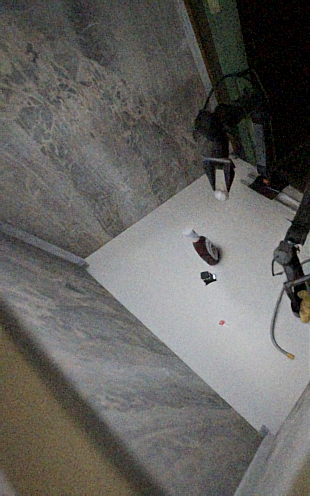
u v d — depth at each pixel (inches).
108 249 40.96
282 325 35.46
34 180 29.42
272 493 10.39
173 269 39.47
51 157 29.54
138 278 38.46
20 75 24.20
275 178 49.61
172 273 39.10
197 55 35.97
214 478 16.34
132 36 29.52
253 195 48.39
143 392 19.55
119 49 29.20
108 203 38.14
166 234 42.91
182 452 16.43
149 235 42.68
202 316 35.73
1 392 4.49
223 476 17.17
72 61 26.58
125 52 29.81
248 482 17.15
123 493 3.85
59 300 23.55
